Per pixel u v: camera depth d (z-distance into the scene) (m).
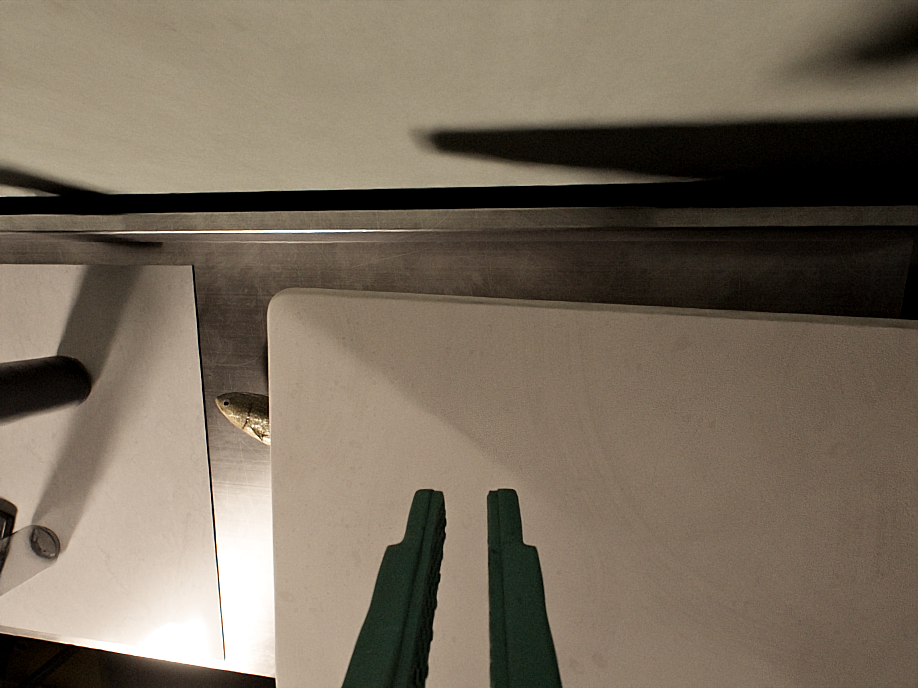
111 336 0.422
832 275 0.319
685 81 0.148
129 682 1.449
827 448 0.161
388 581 0.092
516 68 0.142
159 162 0.254
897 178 0.262
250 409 0.373
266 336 0.398
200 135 0.208
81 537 0.468
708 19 0.115
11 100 0.173
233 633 0.458
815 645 0.174
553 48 0.130
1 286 0.433
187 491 0.437
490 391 0.178
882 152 0.216
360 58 0.137
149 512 0.449
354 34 0.124
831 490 0.164
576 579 0.185
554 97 0.162
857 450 0.160
